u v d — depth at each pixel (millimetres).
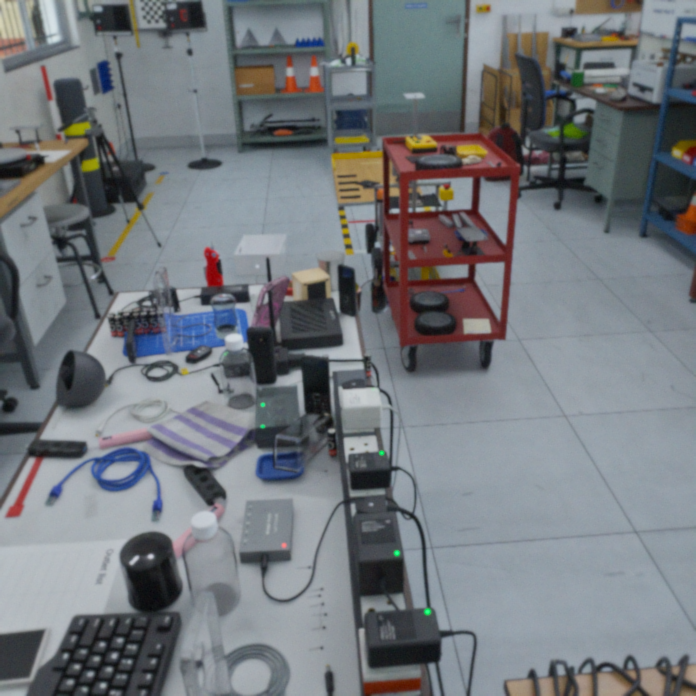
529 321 3228
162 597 856
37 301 2833
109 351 1470
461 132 6929
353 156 5693
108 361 1432
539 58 6627
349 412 1097
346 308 1580
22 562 943
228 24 5945
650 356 2908
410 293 3122
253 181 5553
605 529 2031
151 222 4706
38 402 2740
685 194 4192
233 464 1118
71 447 1146
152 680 751
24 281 2724
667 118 3967
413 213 3041
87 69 5569
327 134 6243
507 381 2769
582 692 772
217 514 999
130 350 1394
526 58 4338
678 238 3737
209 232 4486
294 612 856
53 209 3338
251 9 6276
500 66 6635
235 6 6255
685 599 1800
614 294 3460
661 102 3857
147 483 1083
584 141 4528
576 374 2800
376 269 3283
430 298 3015
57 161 3073
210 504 1029
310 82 6322
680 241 3718
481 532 2036
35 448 1146
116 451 1151
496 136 5159
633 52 6692
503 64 6601
